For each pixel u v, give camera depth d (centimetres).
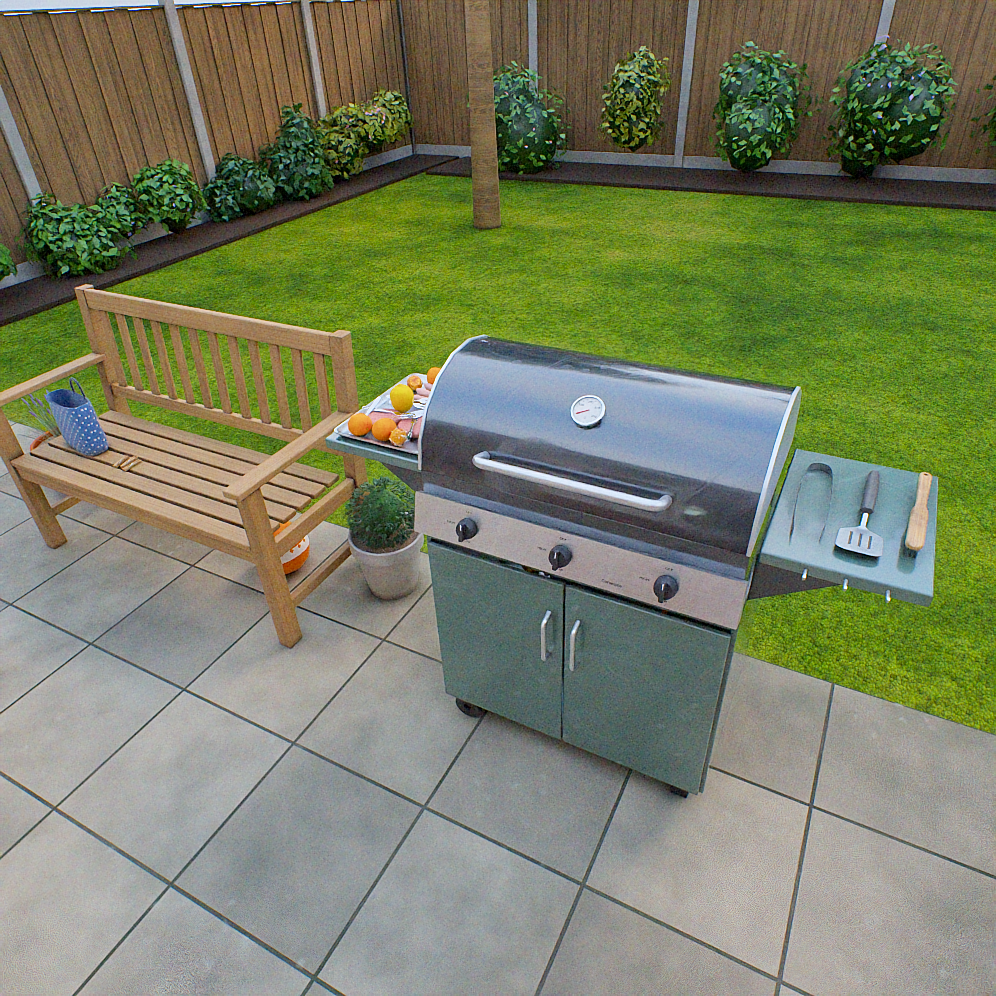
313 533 288.2
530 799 188.7
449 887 170.9
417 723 210.1
